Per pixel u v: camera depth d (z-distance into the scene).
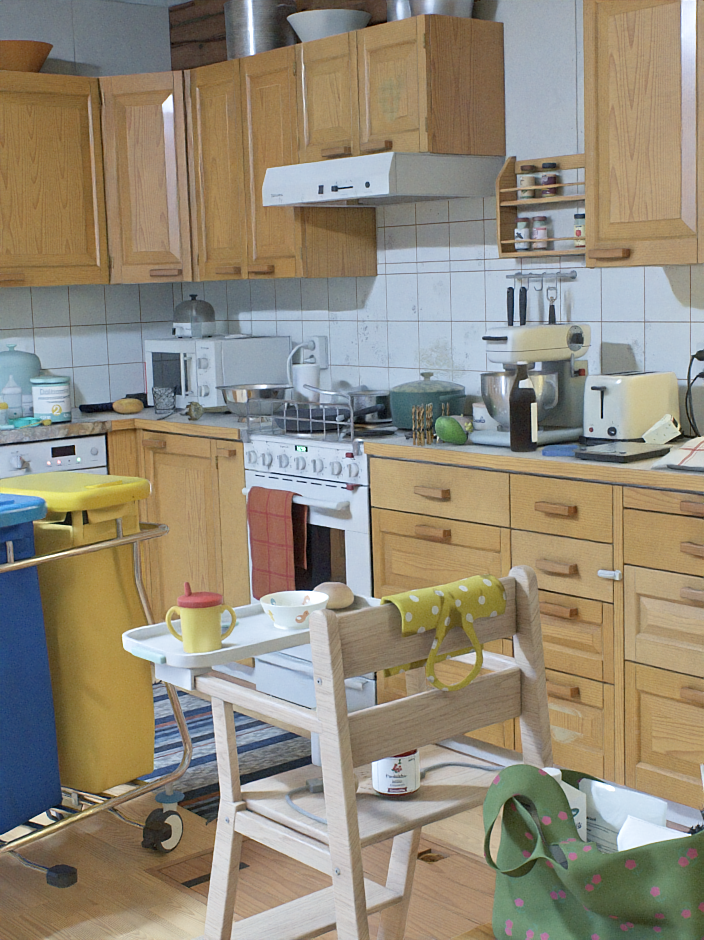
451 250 4.498
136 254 5.088
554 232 4.163
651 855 1.737
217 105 4.825
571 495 3.451
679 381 3.881
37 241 4.946
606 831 1.953
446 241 4.511
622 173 3.550
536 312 4.253
